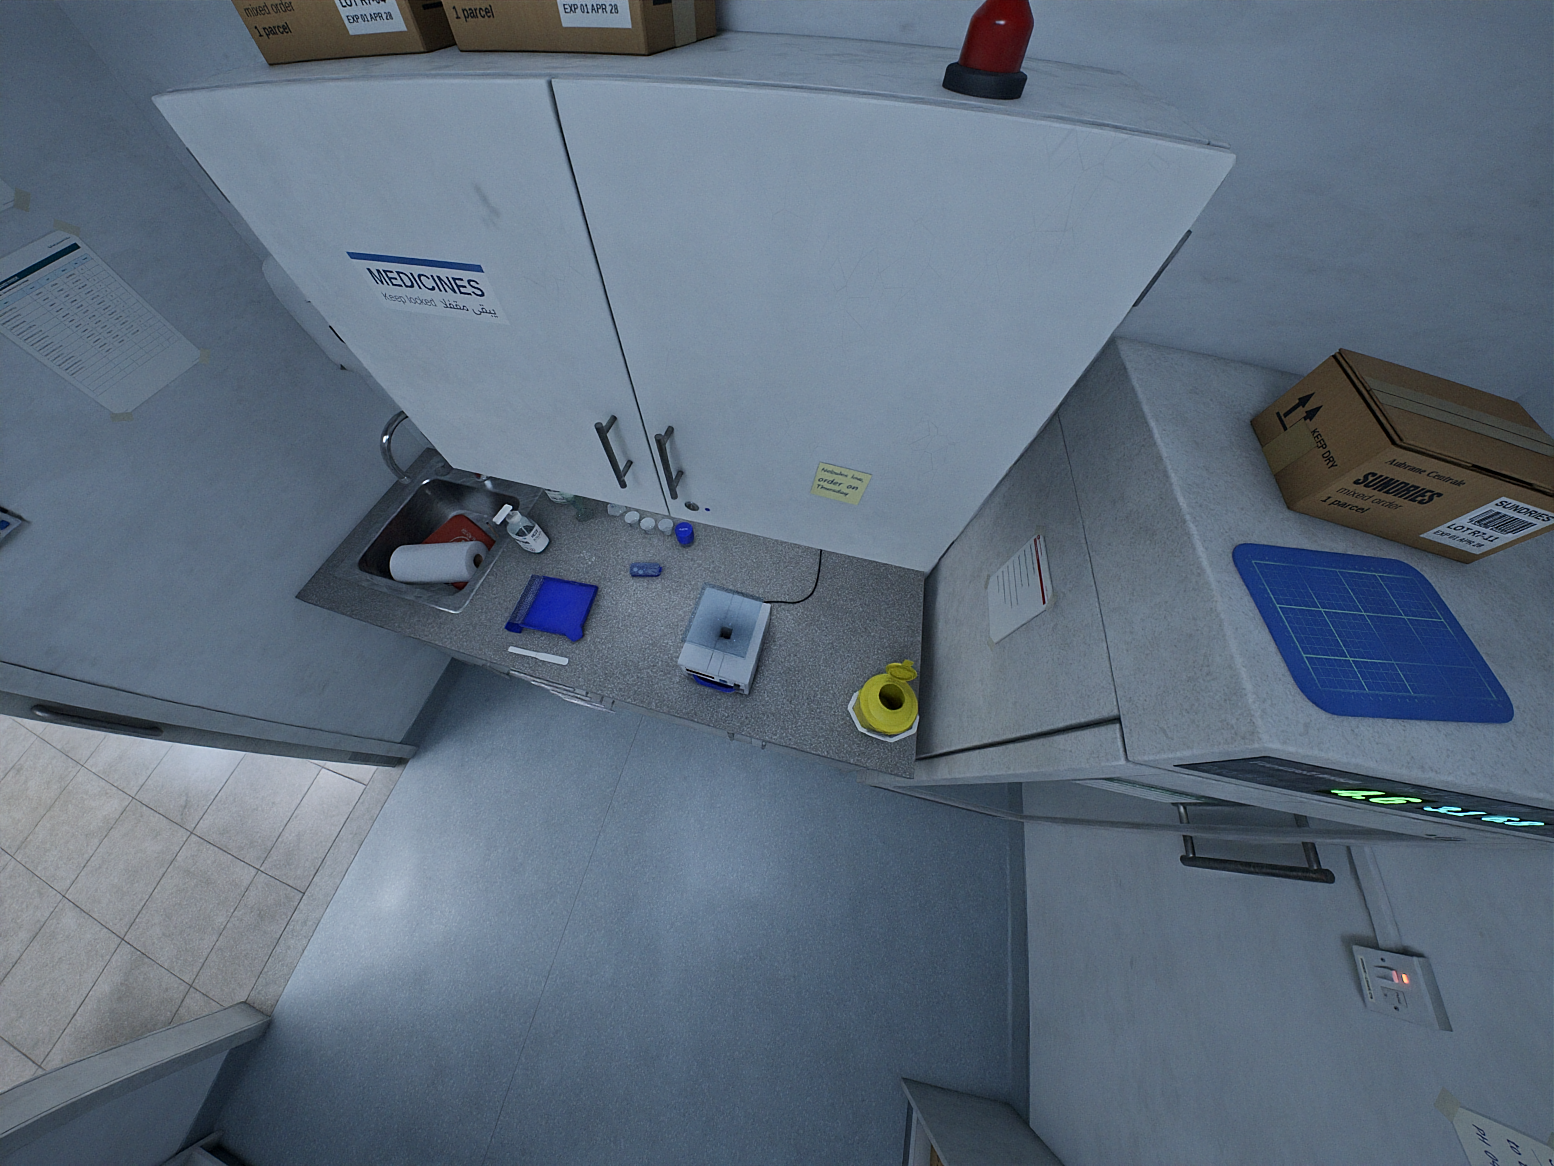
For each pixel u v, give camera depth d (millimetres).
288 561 1130
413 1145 1082
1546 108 331
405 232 438
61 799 1499
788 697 1042
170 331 800
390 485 1393
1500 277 443
